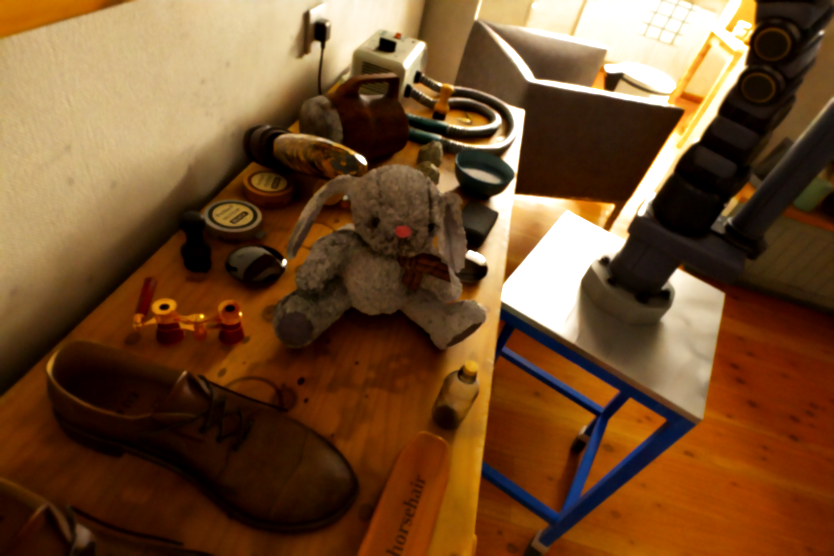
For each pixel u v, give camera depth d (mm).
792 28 510
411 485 445
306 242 722
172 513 421
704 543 1330
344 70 1276
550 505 1303
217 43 663
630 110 1748
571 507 1026
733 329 2099
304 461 438
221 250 668
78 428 427
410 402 562
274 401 521
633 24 4314
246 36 732
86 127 484
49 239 483
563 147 1800
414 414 551
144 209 619
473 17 2142
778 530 1417
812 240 2119
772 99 577
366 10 1300
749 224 750
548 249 964
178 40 580
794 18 505
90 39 456
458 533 467
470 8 2121
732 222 775
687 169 722
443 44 2239
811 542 1414
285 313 524
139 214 612
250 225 683
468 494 498
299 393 536
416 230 518
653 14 4230
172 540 375
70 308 543
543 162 1832
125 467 439
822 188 1992
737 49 3117
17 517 368
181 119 636
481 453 536
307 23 933
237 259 635
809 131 665
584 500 969
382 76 850
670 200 742
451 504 486
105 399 451
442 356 624
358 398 549
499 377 1586
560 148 1801
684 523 1360
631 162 1921
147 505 421
